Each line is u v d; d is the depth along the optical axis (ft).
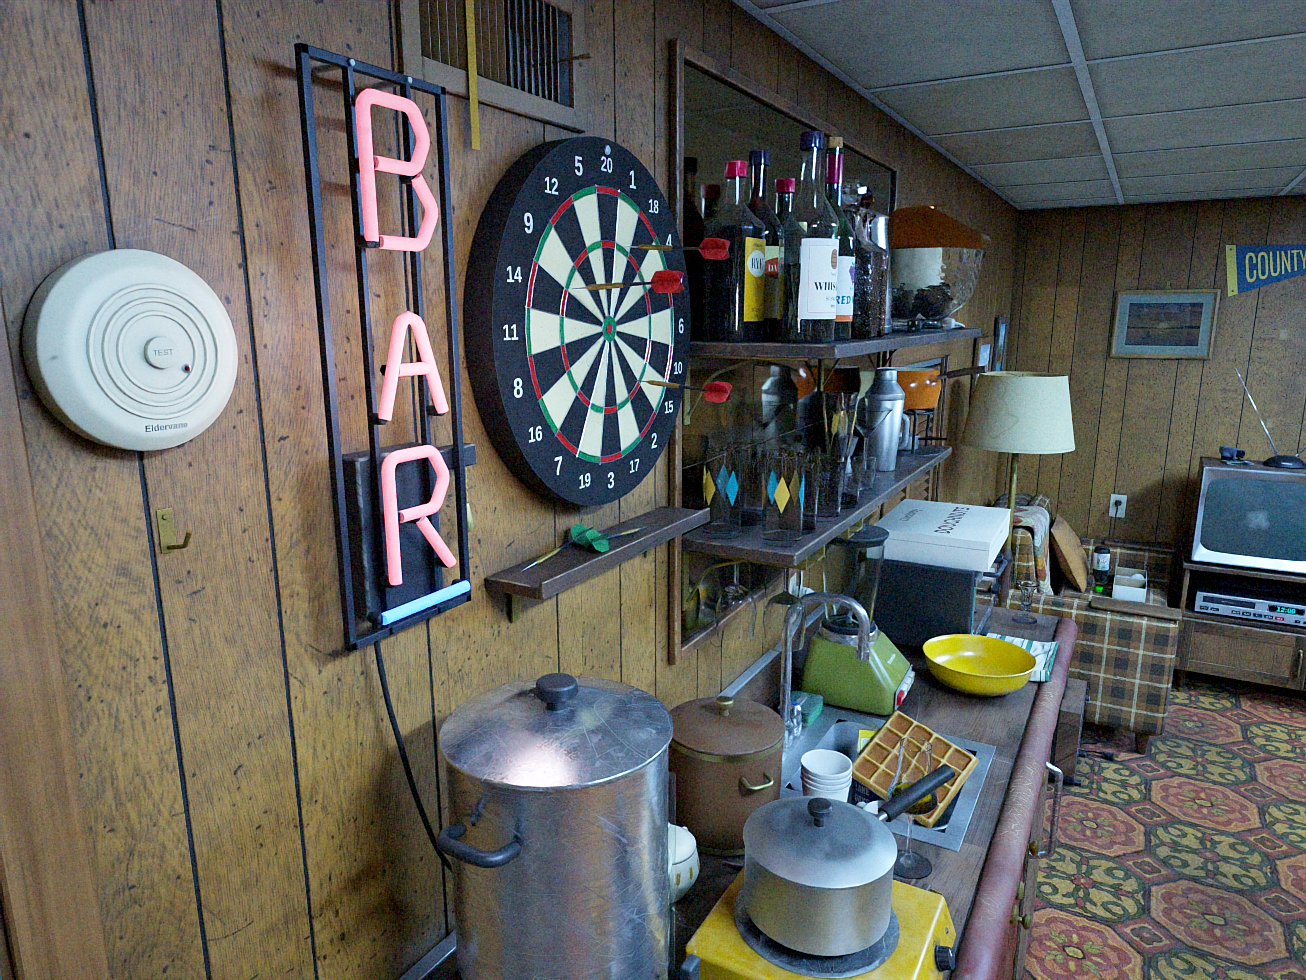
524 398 3.101
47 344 1.782
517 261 2.987
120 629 2.060
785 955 3.249
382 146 2.592
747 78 4.607
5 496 1.789
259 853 2.473
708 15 4.265
